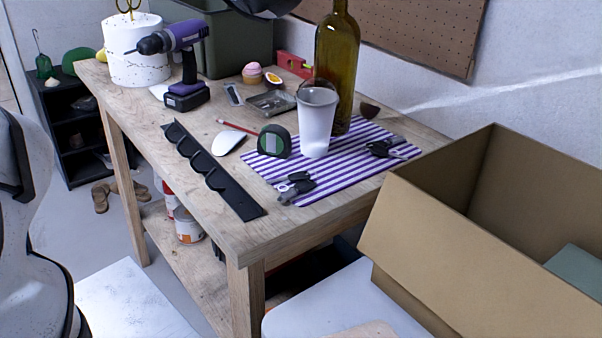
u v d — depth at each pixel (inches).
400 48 41.99
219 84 50.65
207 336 61.57
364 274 33.58
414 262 26.10
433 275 25.16
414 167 29.07
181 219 60.85
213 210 31.64
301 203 32.42
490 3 34.49
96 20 88.50
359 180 35.08
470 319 23.49
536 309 20.98
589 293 26.70
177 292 67.94
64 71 83.53
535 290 21.01
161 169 36.43
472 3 34.64
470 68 37.06
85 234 78.18
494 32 34.98
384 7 41.99
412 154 38.63
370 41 44.87
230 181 34.48
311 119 35.30
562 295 20.12
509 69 34.93
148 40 38.65
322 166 36.64
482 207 36.76
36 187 16.72
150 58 48.54
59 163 85.97
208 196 33.00
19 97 85.97
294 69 53.41
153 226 66.18
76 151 85.92
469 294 23.53
